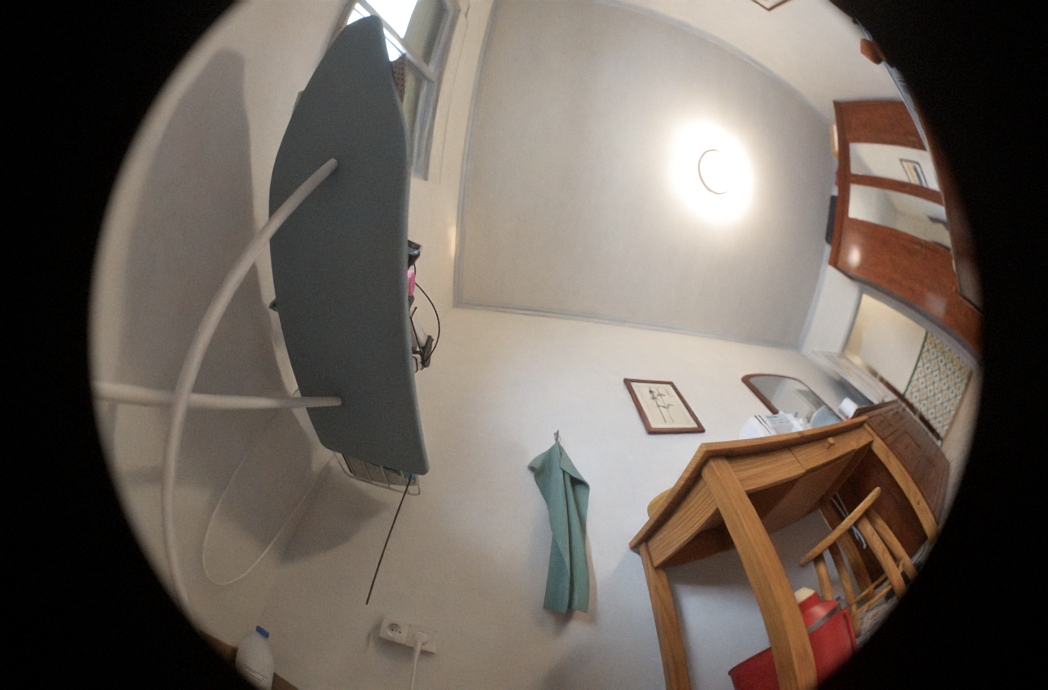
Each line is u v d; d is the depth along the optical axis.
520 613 0.458
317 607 0.299
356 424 0.588
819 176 1.666
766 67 1.171
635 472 0.952
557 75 1.580
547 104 1.703
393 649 0.284
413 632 0.333
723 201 1.971
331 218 0.388
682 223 2.087
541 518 0.752
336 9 0.205
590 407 1.319
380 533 0.593
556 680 0.276
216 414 0.286
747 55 1.165
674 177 1.923
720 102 1.547
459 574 0.541
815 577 0.333
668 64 1.442
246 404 0.258
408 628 0.339
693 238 2.137
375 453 0.630
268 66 0.169
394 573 0.492
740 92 1.449
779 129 1.542
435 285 1.815
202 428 0.237
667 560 0.549
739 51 1.173
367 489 0.719
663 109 1.662
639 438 1.135
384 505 0.685
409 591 0.456
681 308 2.414
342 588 0.389
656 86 1.567
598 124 1.768
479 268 2.280
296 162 0.331
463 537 0.653
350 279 0.438
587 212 2.085
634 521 0.748
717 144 1.746
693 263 2.231
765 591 0.184
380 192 0.377
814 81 0.839
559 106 1.709
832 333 2.019
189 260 0.198
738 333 2.517
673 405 1.364
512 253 2.230
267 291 0.452
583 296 2.380
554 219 2.113
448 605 0.448
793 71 0.944
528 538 0.681
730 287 2.311
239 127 0.202
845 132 0.921
